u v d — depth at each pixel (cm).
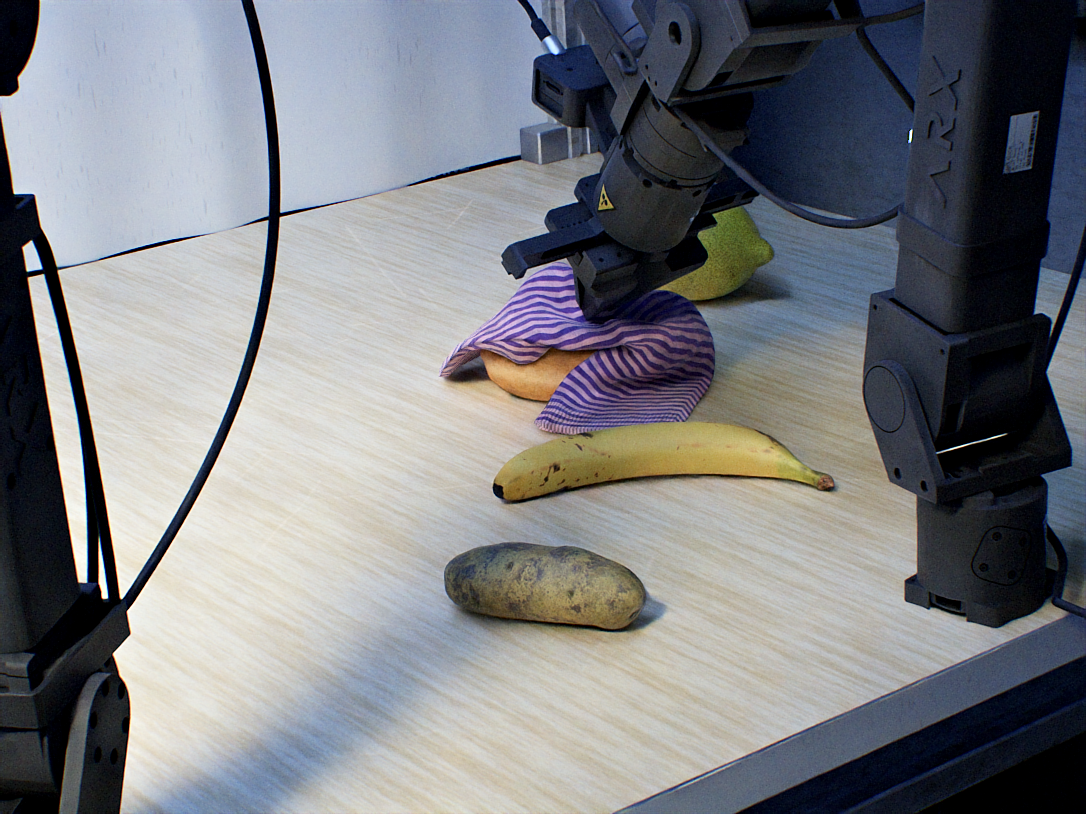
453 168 201.9
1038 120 109.4
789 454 134.2
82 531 133.1
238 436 145.7
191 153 185.6
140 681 115.4
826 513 130.1
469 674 114.3
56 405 152.6
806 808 112.0
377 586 124.3
